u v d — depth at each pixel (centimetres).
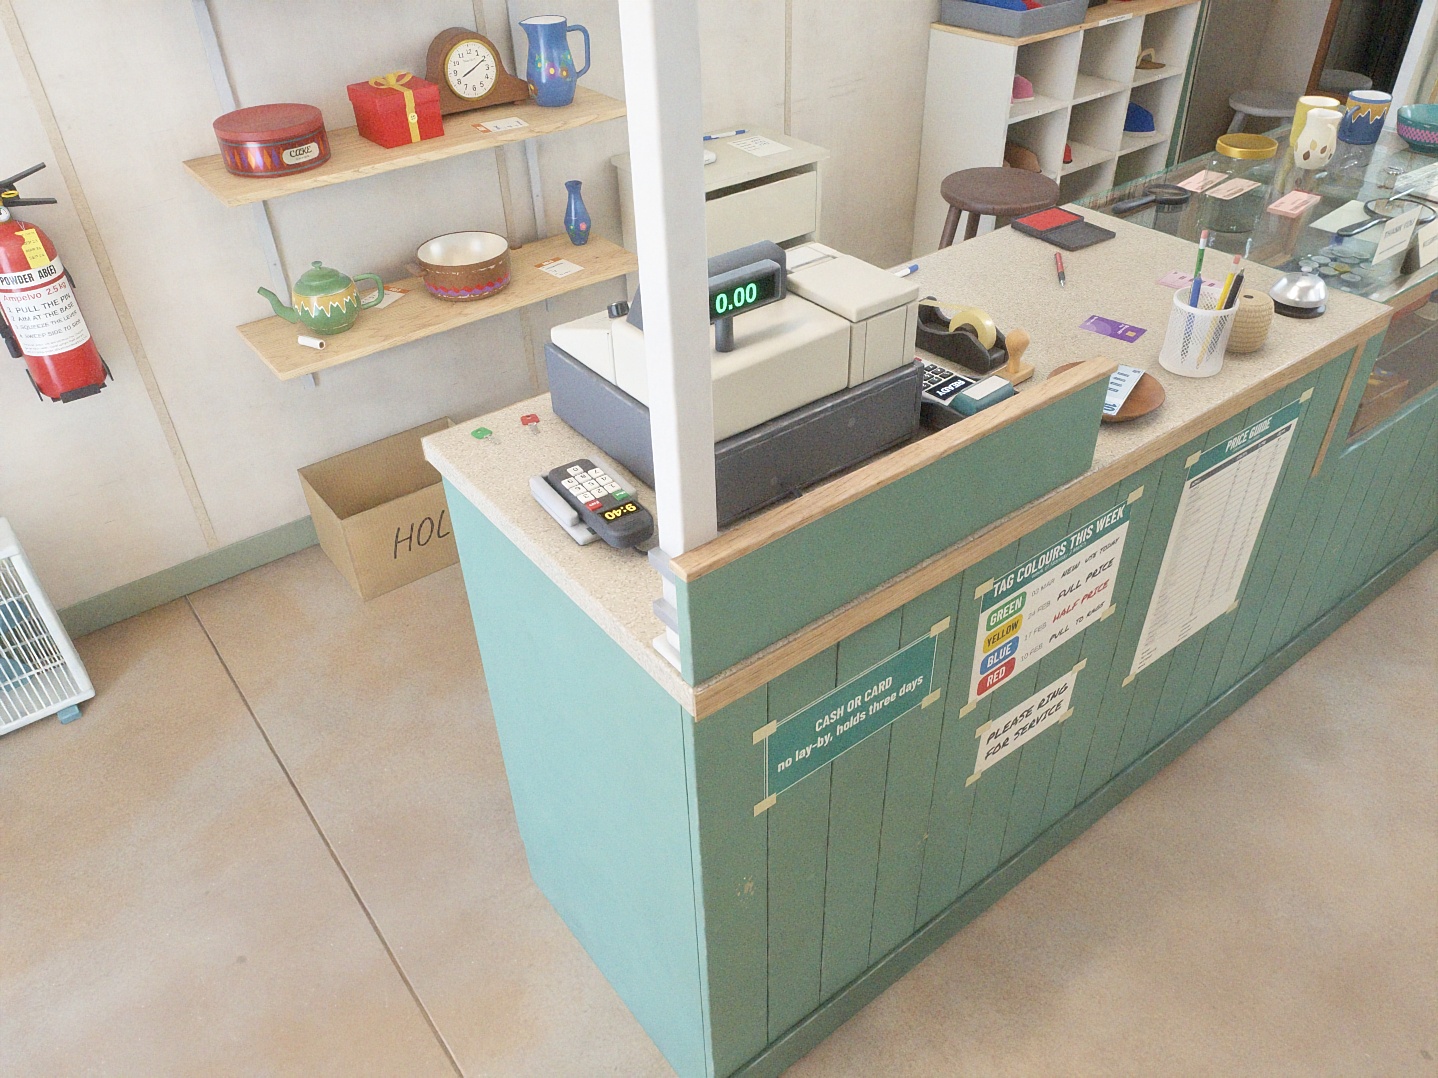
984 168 296.9
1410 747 213.3
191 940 185.8
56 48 196.2
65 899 193.1
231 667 240.6
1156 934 182.0
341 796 210.4
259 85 219.4
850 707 124.8
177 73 209.6
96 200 211.3
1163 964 177.6
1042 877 191.5
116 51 201.9
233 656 243.5
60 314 204.6
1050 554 137.6
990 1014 171.5
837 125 318.3
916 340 155.5
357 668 239.3
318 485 266.0
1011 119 315.3
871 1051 167.2
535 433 139.4
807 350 117.9
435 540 261.5
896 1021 171.0
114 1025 173.8
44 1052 170.5
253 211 228.9
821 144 318.0
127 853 200.8
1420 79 316.9
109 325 223.3
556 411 141.5
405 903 190.6
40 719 229.2
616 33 261.7
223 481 254.2
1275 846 195.5
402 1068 167.0
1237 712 222.0
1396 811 201.0
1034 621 143.9
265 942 185.2
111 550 245.6
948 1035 168.9
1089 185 366.8
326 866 197.4
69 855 200.8
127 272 220.7
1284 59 430.0
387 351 264.2
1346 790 205.2
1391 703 222.9
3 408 218.5
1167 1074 163.2
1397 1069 162.9
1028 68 334.2
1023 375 146.1
